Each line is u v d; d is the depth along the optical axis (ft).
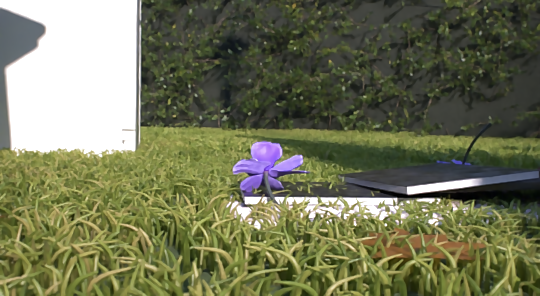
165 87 17.938
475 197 2.558
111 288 1.058
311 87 15.266
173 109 17.423
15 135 4.567
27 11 4.525
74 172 3.004
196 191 2.294
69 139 4.643
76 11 4.591
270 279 1.006
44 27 4.555
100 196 2.222
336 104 15.449
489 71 14.042
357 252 1.186
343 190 2.451
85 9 4.602
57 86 4.601
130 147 4.678
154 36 16.774
